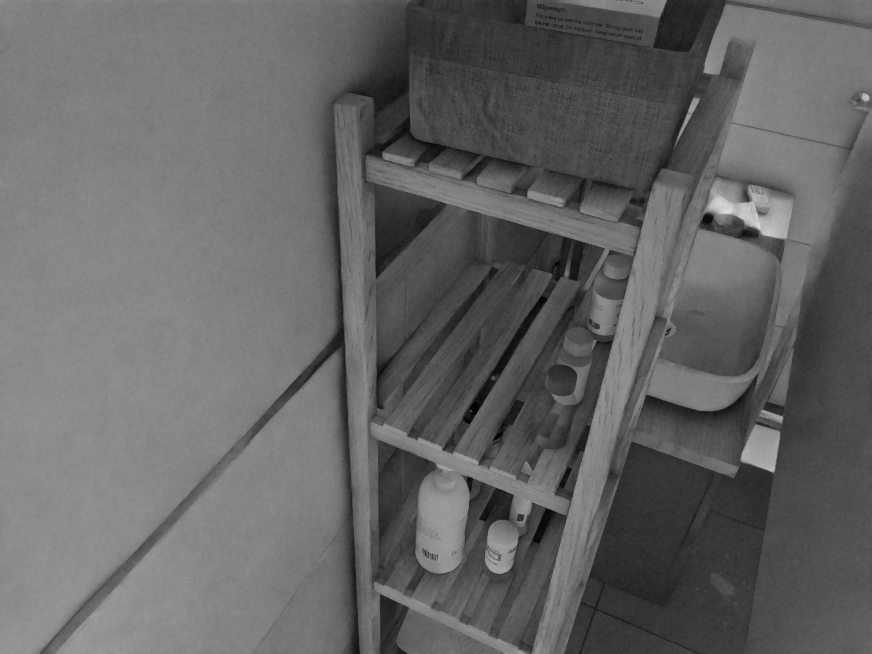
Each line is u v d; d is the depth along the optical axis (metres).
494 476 0.793
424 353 0.920
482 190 0.594
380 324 0.868
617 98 0.538
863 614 0.621
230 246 0.567
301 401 0.742
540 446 1.245
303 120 0.604
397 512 1.129
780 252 1.807
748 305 1.585
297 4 0.548
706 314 1.575
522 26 0.534
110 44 0.407
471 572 1.054
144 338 0.510
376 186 0.763
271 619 0.843
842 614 0.673
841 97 1.879
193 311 0.550
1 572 0.455
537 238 1.464
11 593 0.468
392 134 0.650
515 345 1.491
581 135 0.566
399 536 1.096
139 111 0.442
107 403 0.496
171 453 0.581
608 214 0.554
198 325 0.561
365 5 0.635
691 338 1.510
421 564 1.052
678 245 0.927
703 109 0.714
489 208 0.601
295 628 0.921
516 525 1.087
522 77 0.557
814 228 2.098
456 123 0.602
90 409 0.483
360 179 0.637
